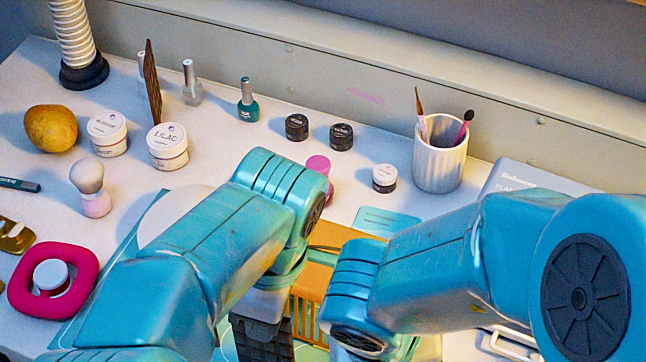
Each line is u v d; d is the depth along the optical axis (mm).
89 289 1019
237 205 616
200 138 1202
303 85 1206
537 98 1077
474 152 1175
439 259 499
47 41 1341
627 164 1078
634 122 1056
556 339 384
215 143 1197
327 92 1198
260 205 628
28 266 1030
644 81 1062
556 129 1084
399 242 561
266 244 613
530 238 420
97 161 1070
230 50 1207
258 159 682
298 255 745
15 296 1000
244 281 599
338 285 619
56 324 1015
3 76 1290
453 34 1131
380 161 1178
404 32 1152
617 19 1008
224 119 1226
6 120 1228
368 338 613
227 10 1180
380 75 1134
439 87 1110
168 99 1252
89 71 1252
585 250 366
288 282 775
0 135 1209
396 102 1161
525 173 1027
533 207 424
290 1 1197
